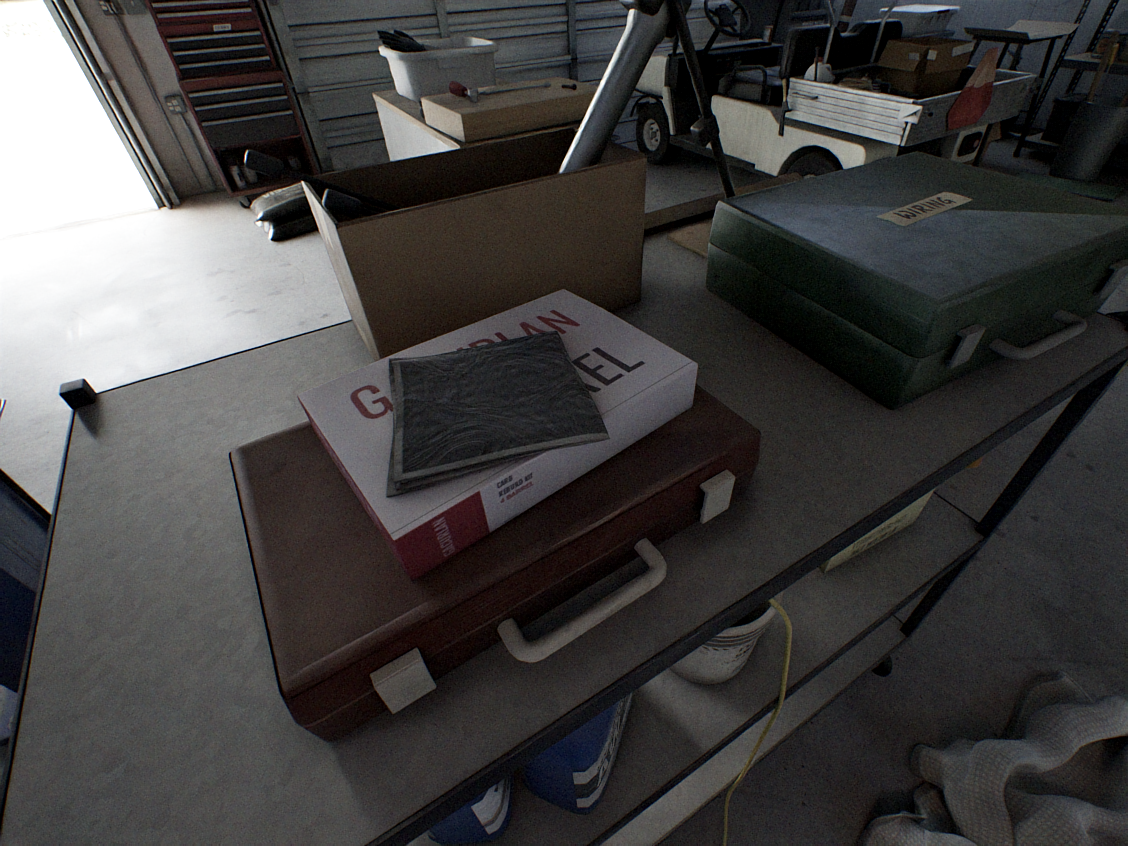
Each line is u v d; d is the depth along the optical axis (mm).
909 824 1083
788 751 1250
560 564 404
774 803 1176
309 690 326
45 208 4129
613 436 442
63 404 2297
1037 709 1296
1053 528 1696
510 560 384
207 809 348
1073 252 608
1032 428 2038
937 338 556
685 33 661
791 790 1193
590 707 392
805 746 1257
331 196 547
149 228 3770
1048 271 598
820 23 5160
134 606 458
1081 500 1776
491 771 361
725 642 716
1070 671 1369
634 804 719
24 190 4468
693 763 752
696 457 456
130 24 3578
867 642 1281
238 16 3468
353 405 442
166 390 686
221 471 575
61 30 3336
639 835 1015
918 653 1413
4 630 1266
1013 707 1306
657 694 823
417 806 346
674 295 837
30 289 3113
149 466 584
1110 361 687
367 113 4431
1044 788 1175
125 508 540
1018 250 615
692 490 458
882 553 1001
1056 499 1782
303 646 342
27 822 345
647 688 830
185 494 552
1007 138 4883
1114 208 698
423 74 1725
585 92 1500
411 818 341
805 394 648
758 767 1227
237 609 454
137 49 3658
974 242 634
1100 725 1172
